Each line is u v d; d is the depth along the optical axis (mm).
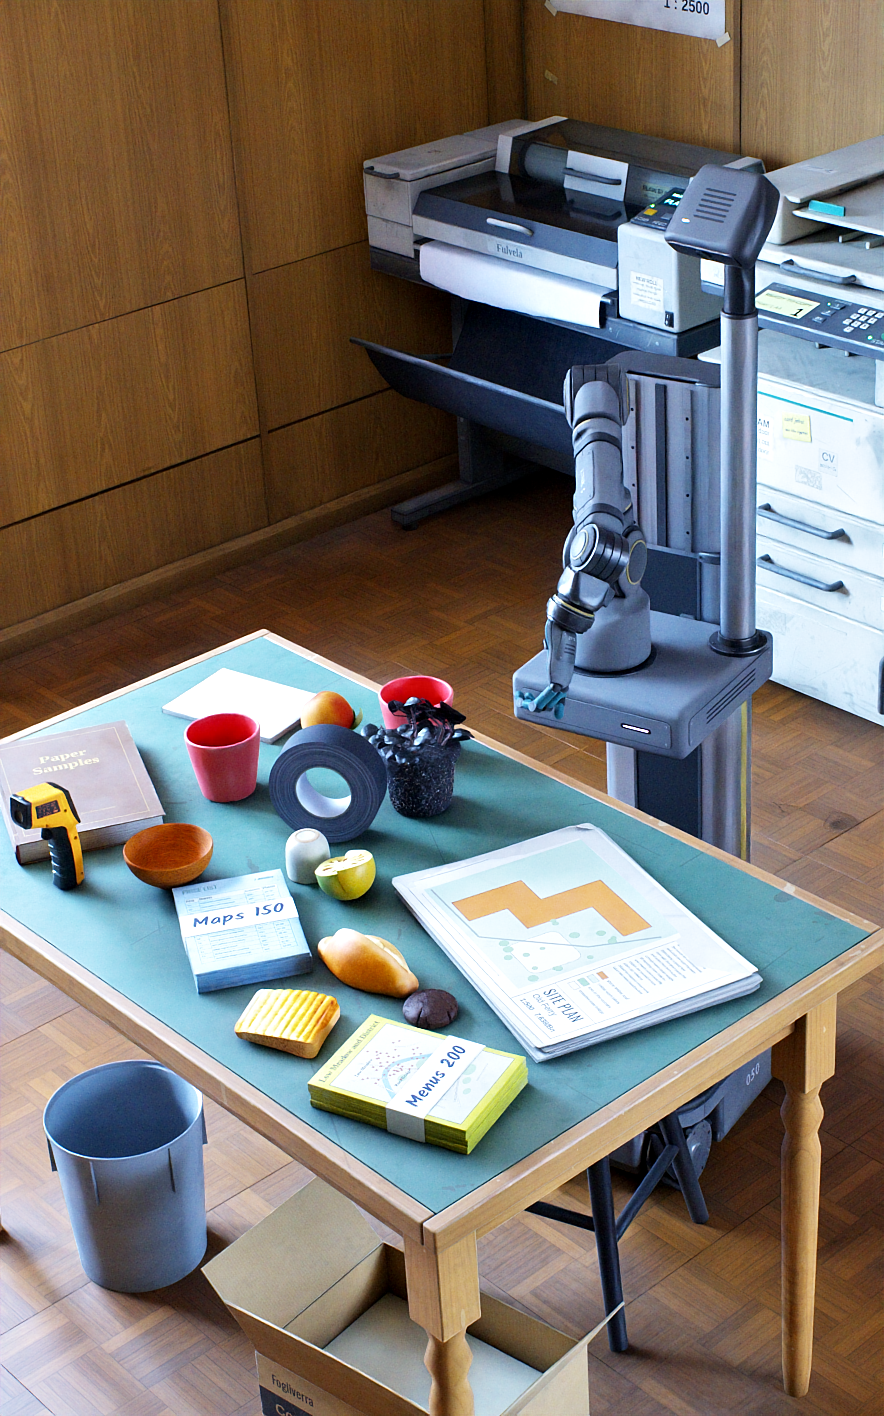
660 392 3436
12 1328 3482
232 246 5558
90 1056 4073
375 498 6114
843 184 4712
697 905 2999
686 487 3480
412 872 3104
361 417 6012
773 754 4891
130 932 3010
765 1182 3687
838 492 4709
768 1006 2797
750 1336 3388
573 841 3129
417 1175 2554
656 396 3443
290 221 5653
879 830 4603
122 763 3337
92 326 5356
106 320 5379
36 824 3026
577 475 3108
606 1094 2663
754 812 4688
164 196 5379
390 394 6056
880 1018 4055
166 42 5251
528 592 5651
